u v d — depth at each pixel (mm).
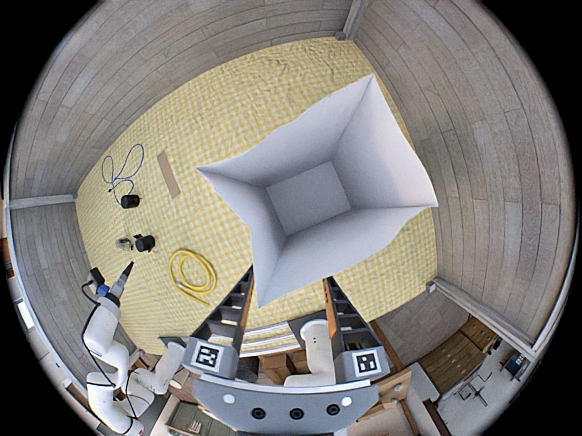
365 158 260
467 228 374
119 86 284
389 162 194
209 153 540
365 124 203
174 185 552
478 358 839
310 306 605
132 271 600
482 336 1089
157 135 527
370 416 552
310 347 471
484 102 158
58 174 303
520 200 145
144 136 525
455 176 376
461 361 1047
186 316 621
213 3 186
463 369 900
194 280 596
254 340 624
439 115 336
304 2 261
